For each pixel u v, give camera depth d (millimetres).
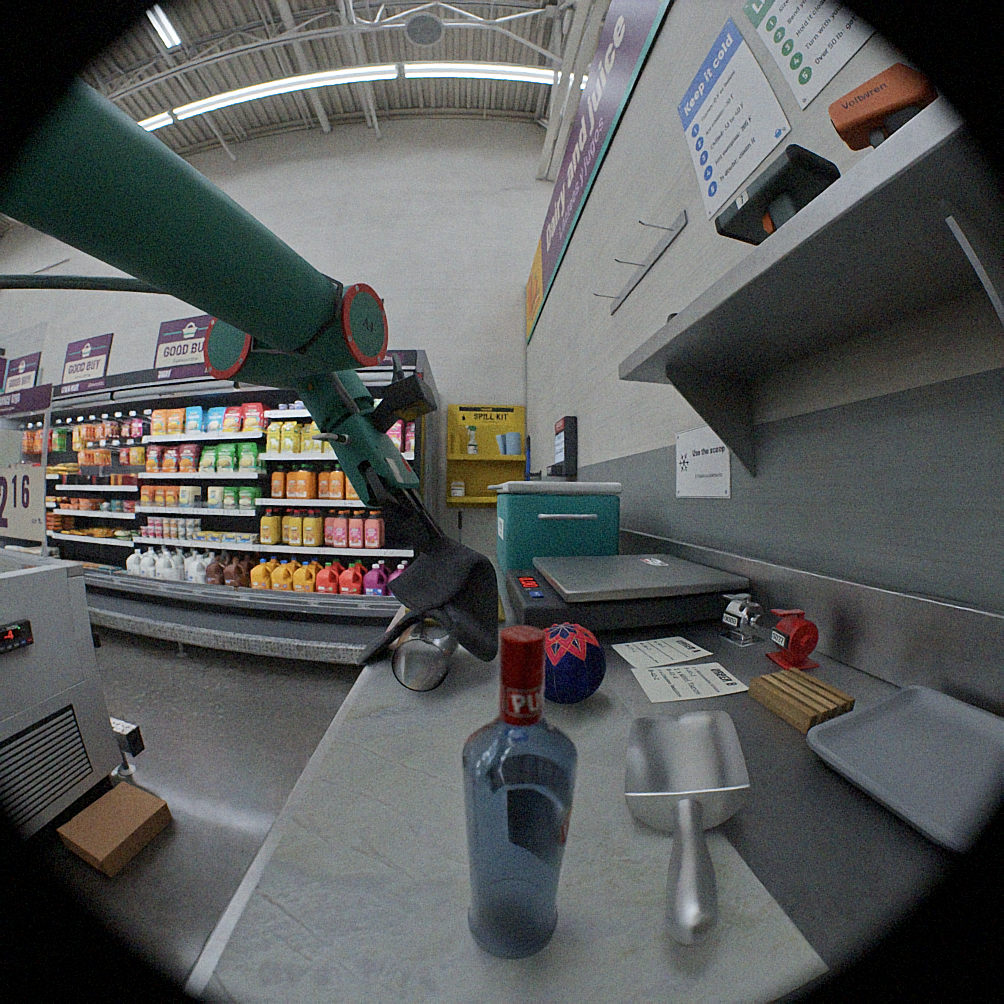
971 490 214
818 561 424
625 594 492
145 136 101
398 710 309
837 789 158
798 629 344
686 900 92
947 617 209
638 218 938
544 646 112
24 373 1971
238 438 2553
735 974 69
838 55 216
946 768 127
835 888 92
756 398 557
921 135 93
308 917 103
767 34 303
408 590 414
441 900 125
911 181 119
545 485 844
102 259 126
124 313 2907
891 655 265
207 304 196
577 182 1459
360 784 207
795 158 247
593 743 262
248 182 3033
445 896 128
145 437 2338
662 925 103
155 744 1066
